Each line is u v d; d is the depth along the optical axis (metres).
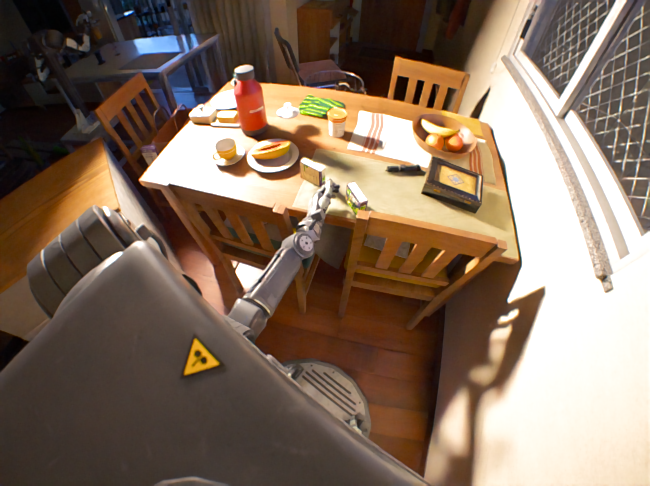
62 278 0.155
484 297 0.984
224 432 0.089
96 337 0.105
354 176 0.939
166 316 0.113
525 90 0.834
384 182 0.926
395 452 1.073
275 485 0.079
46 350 0.099
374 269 0.968
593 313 0.438
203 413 0.092
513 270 0.816
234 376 0.101
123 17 2.371
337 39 2.568
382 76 2.967
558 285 0.576
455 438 0.848
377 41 3.588
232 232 1.170
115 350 0.103
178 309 0.115
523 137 0.865
